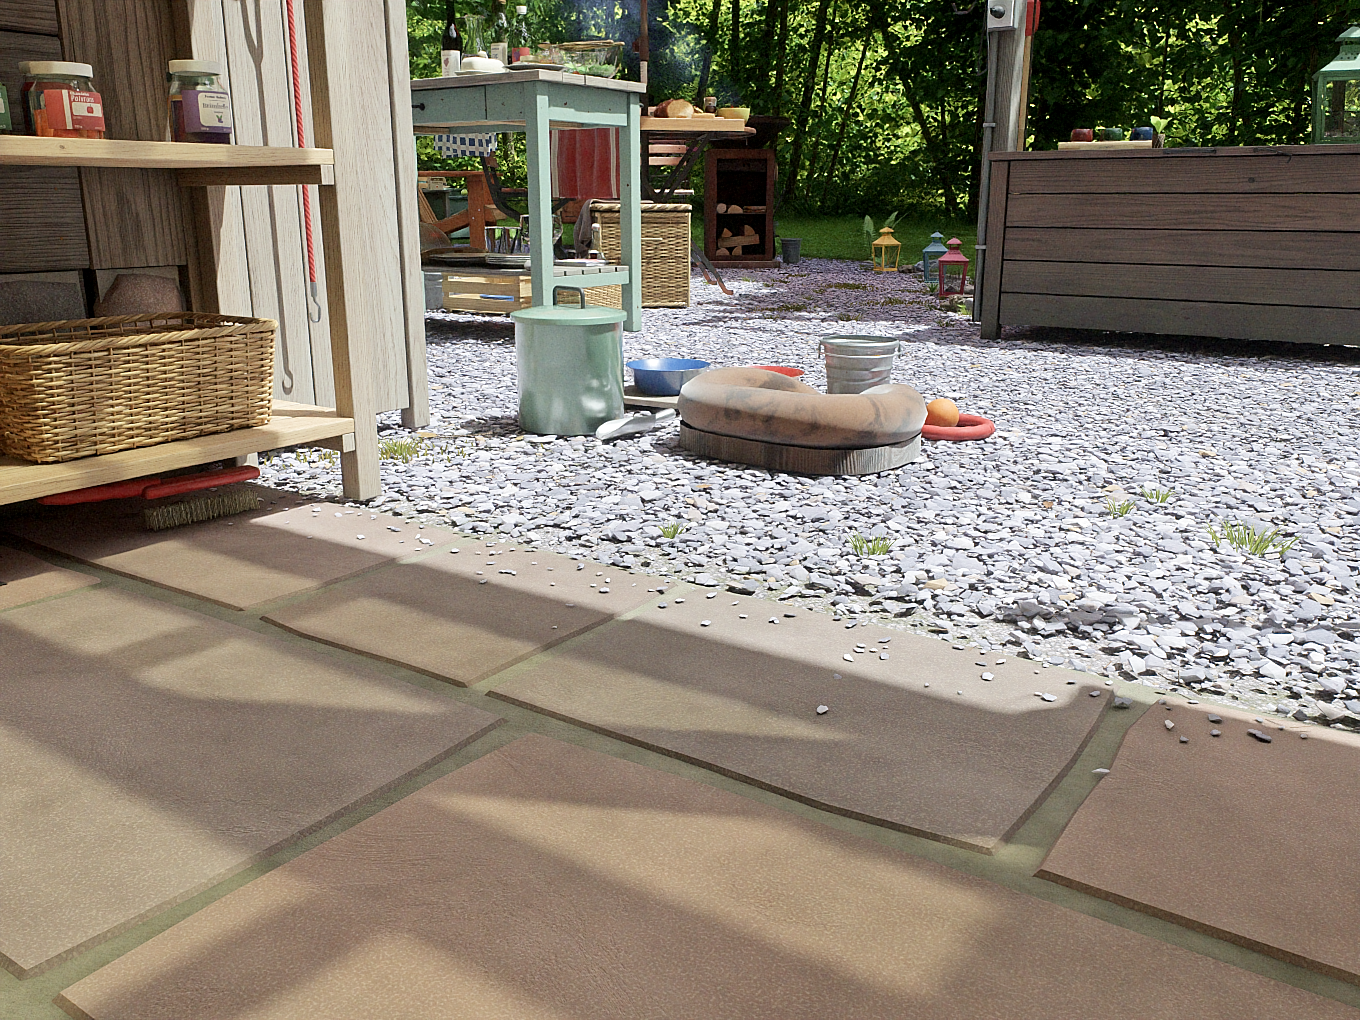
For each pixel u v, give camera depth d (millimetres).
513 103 3193
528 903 692
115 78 1561
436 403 2381
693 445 1908
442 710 954
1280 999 609
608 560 1336
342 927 669
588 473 1786
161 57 1610
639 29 18452
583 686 1000
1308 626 1172
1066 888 714
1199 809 798
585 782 836
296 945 653
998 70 3740
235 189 1745
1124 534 1462
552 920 676
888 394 1804
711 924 672
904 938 659
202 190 1660
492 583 1269
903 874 721
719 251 7111
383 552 1377
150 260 1641
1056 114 14175
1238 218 3003
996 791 821
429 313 4262
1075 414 2308
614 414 2086
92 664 1047
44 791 823
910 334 3592
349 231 1522
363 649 1084
